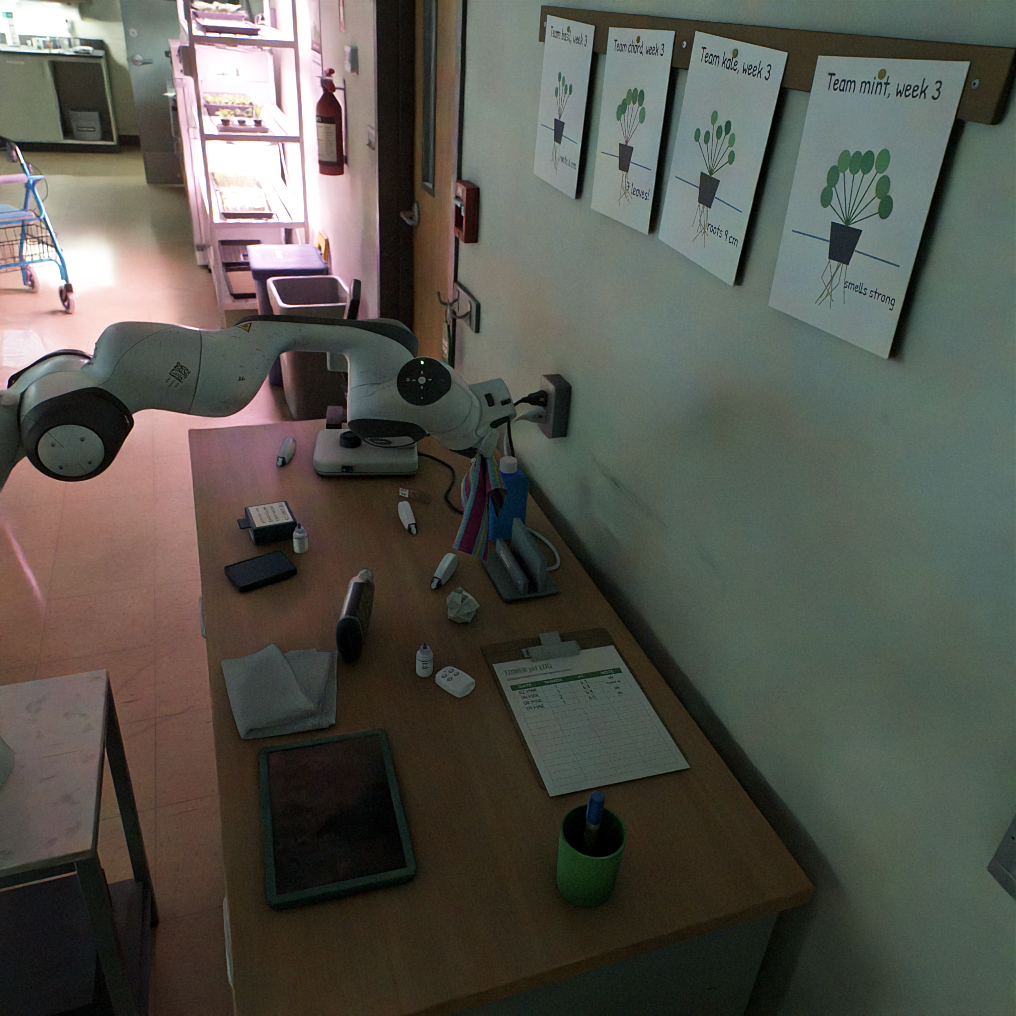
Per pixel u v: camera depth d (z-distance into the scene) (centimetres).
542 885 107.5
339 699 132.9
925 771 96.2
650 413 145.3
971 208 82.5
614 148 143.8
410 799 117.4
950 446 87.8
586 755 125.8
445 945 100.0
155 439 365.3
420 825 113.9
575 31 152.4
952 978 96.4
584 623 153.1
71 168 825.6
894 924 104.0
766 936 115.3
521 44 179.1
